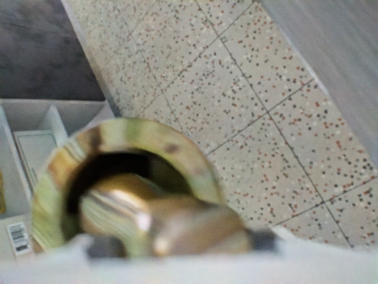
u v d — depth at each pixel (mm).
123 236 118
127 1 1656
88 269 64
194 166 136
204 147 1408
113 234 122
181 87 1467
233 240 103
